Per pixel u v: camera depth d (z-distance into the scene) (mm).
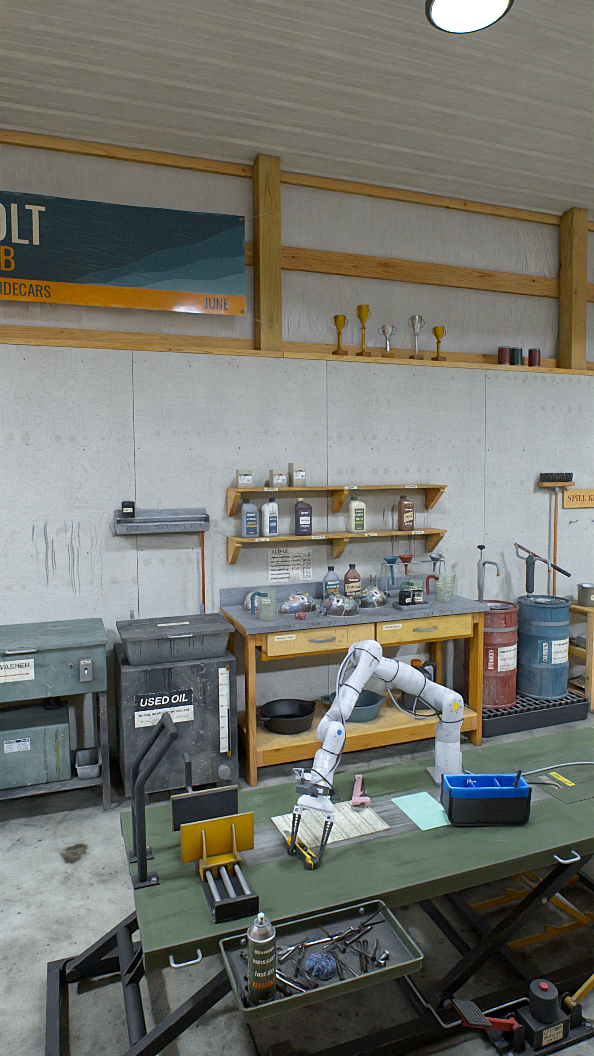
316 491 4126
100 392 3640
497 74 3092
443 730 2395
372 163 3999
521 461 4652
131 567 3764
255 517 3827
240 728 3818
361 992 2093
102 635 3248
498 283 4674
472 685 4009
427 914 2468
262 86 3187
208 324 4003
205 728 3371
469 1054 1856
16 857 2855
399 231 4408
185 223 3733
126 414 3697
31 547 3571
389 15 2679
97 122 3465
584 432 4832
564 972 2084
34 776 3200
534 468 4696
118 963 2186
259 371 3946
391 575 4222
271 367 3970
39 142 3587
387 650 4380
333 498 4140
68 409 3588
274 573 4062
